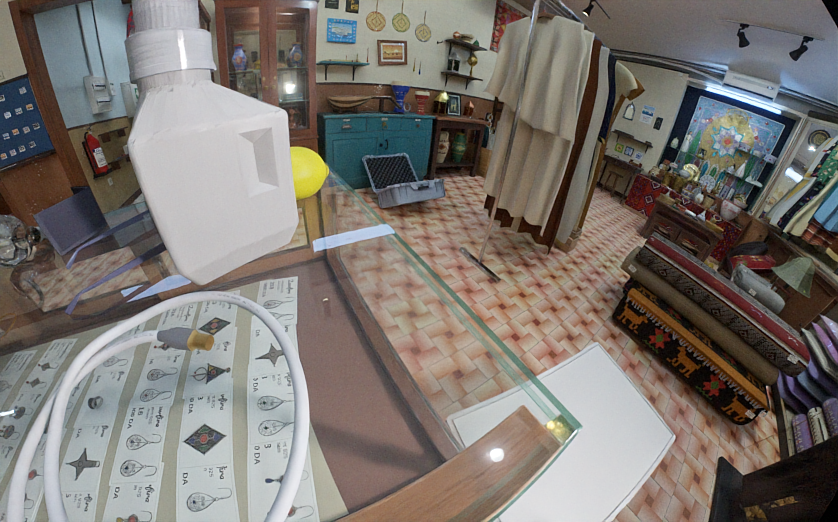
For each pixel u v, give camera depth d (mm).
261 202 184
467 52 2589
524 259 1804
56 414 56
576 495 334
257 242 197
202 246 156
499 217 1796
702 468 526
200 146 126
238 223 174
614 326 1282
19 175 773
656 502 484
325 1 1588
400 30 2083
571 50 780
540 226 1451
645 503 494
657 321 1010
